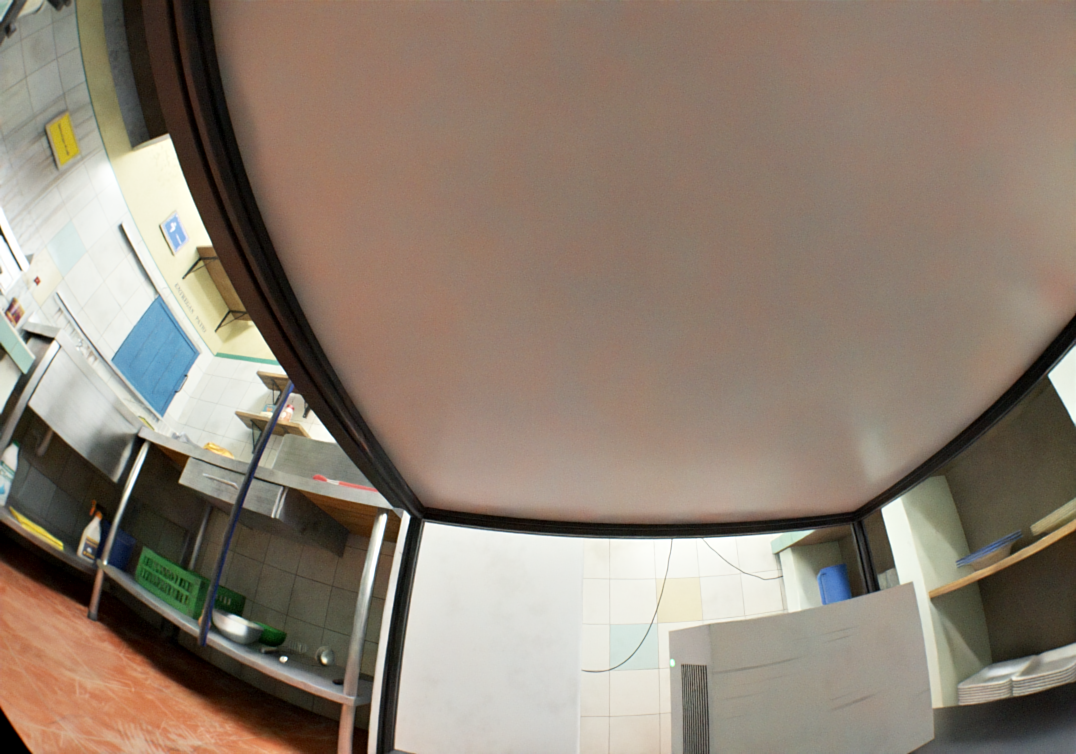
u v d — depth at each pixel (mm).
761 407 480
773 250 307
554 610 933
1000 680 441
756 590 1511
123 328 1175
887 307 347
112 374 1098
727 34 187
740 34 186
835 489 727
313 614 1199
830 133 228
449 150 249
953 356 403
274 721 649
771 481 666
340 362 426
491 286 342
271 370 1991
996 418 487
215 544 1253
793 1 164
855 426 526
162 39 120
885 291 332
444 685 749
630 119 234
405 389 462
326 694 637
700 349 400
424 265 324
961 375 435
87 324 913
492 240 307
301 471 1187
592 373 431
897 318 358
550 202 282
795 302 349
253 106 200
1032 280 296
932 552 833
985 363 415
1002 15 118
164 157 1253
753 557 1620
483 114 231
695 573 1562
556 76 213
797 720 338
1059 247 254
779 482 672
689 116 231
